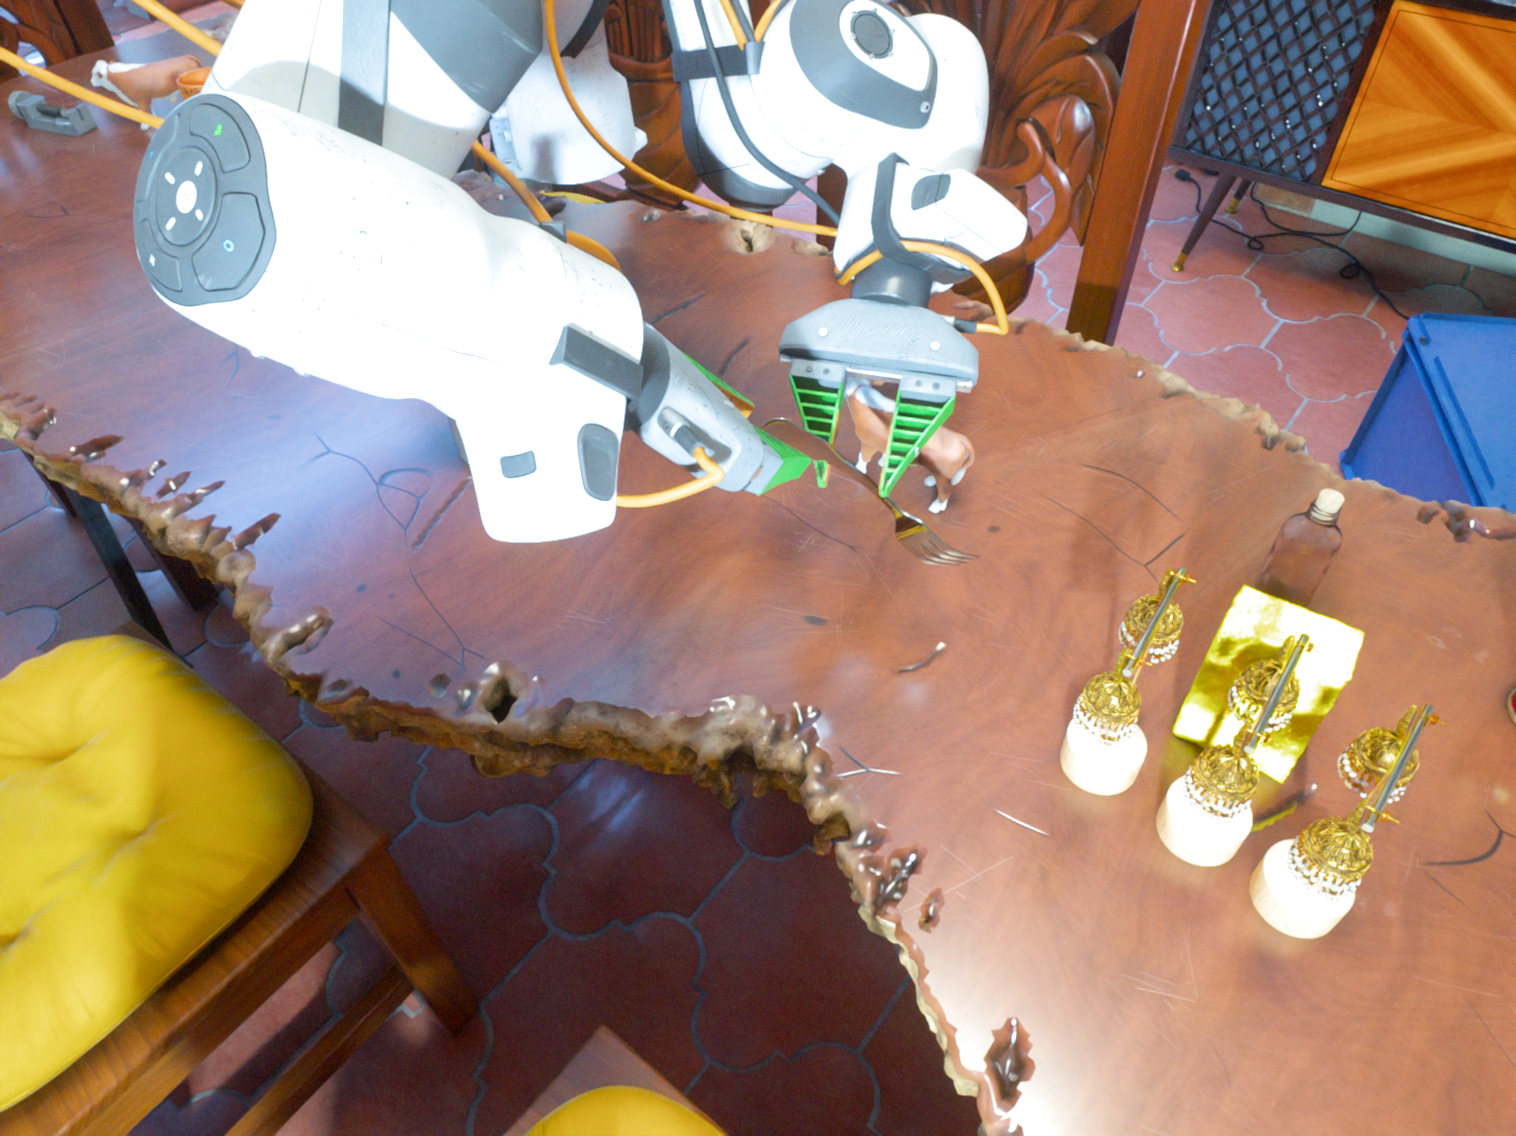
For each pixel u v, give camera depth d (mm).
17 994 834
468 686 729
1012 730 692
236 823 940
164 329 1038
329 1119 1255
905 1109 1248
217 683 1710
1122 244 1215
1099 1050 553
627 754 731
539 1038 1314
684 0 729
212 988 909
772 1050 1298
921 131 681
